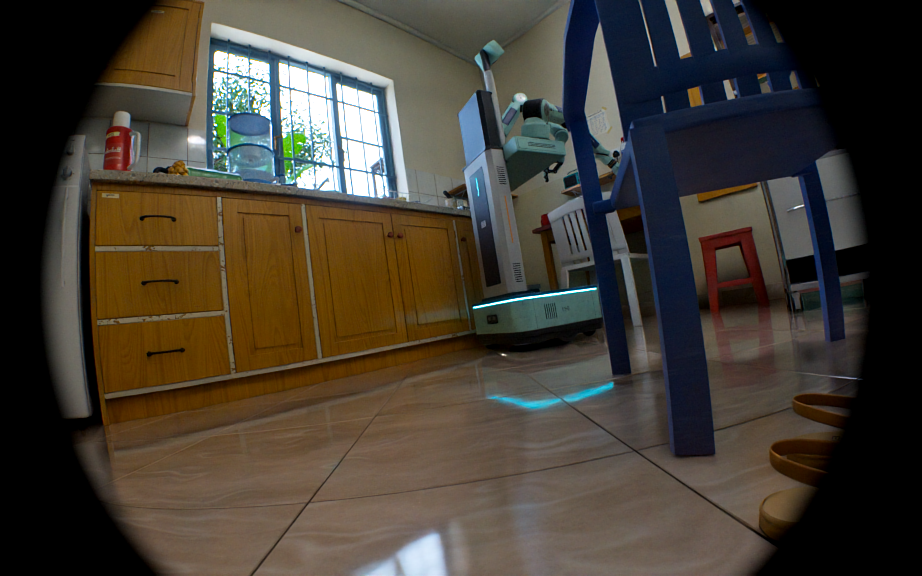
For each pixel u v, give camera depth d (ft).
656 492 1.055
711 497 0.950
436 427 2.189
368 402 3.282
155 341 3.876
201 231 4.409
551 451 1.552
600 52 9.273
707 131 1.539
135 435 2.835
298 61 8.235
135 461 2.041
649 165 1.488
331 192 5.678
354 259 5.881
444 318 6.988
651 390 2.218
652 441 1.449
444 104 10.890
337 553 0.988
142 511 1.291
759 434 1.263
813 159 2.047
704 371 1.271
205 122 6.228
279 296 4.982
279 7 7.557
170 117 5.600
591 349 4.530
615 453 1.409
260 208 4.980
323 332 5.323
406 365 5.948
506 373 3.738
